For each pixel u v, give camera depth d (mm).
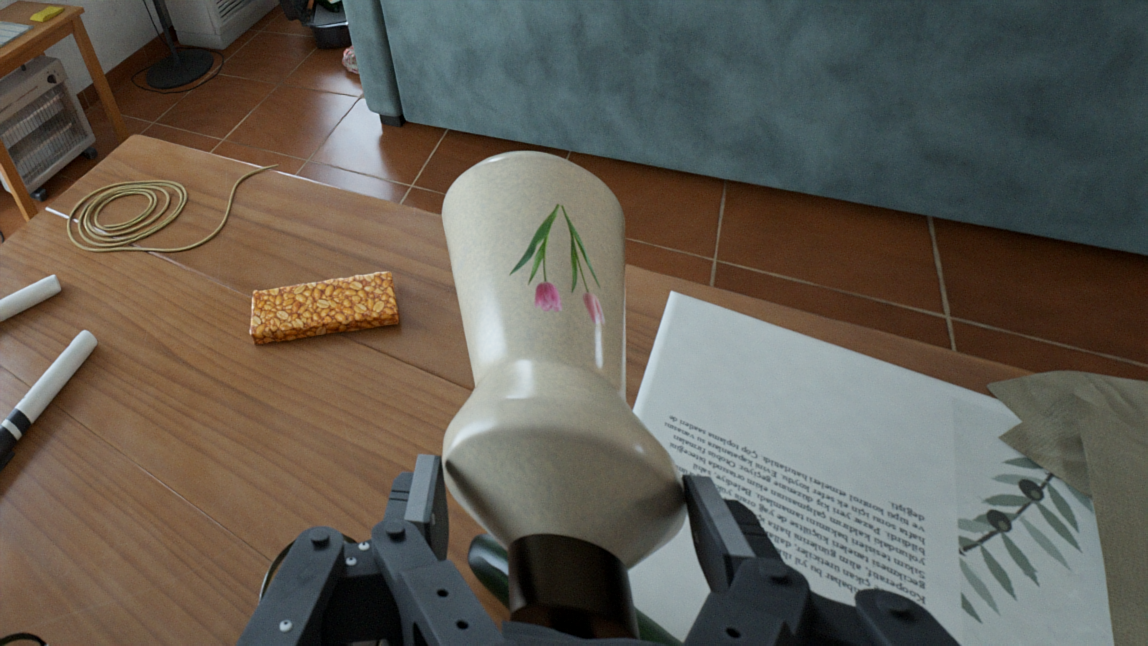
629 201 1502
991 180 1150
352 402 467
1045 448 349
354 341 510
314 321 518
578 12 1435
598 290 230
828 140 1270
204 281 603
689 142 1431
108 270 646
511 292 231
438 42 1687
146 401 507
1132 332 1033
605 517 177
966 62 1092
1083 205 1094
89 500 450
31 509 454
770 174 1364
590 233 246
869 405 388
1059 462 343
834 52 1194
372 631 157
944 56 1105
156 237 672
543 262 235
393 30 1752
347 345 508
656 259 1352
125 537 424
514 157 273
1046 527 324
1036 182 1115
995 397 377
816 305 1189
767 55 1260
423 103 1814
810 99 1254
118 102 2519
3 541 440
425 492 183
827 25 1180
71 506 450
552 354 211
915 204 1236
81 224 722
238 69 2520
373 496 410
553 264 234
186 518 425
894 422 378
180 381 516
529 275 233
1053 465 342
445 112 1784
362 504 407
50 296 628
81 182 792
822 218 1343
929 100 1146
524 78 1592
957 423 370
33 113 2083
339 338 515
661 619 328
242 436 464
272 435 460
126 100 2517
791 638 124
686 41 1334
